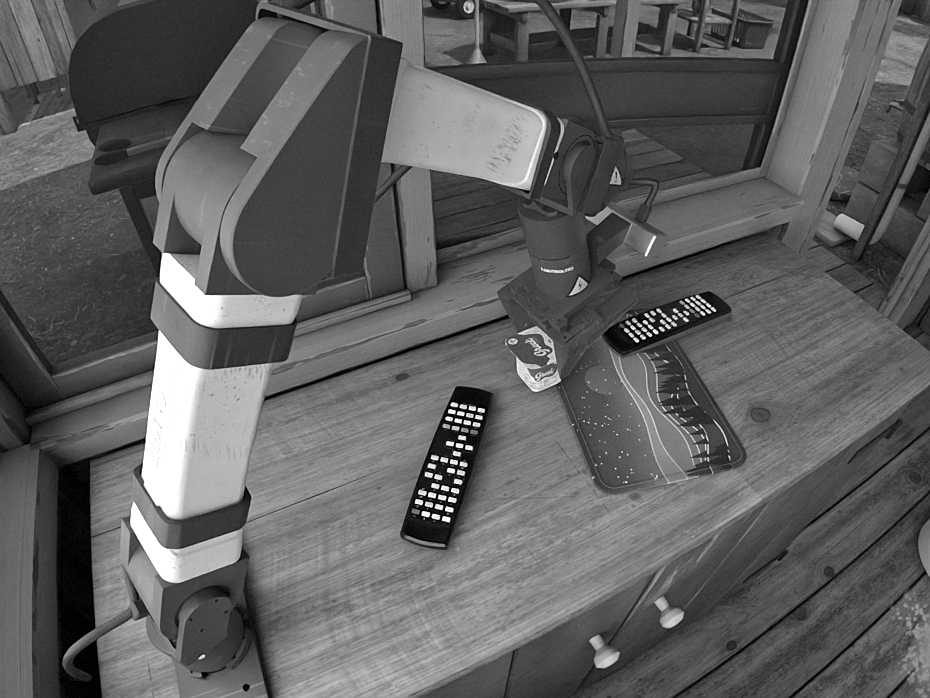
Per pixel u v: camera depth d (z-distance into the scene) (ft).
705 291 2.469
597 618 1.799
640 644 2.881
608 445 1.850
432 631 1.422
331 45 0.714
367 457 1.837
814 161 2.730
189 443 0.913
